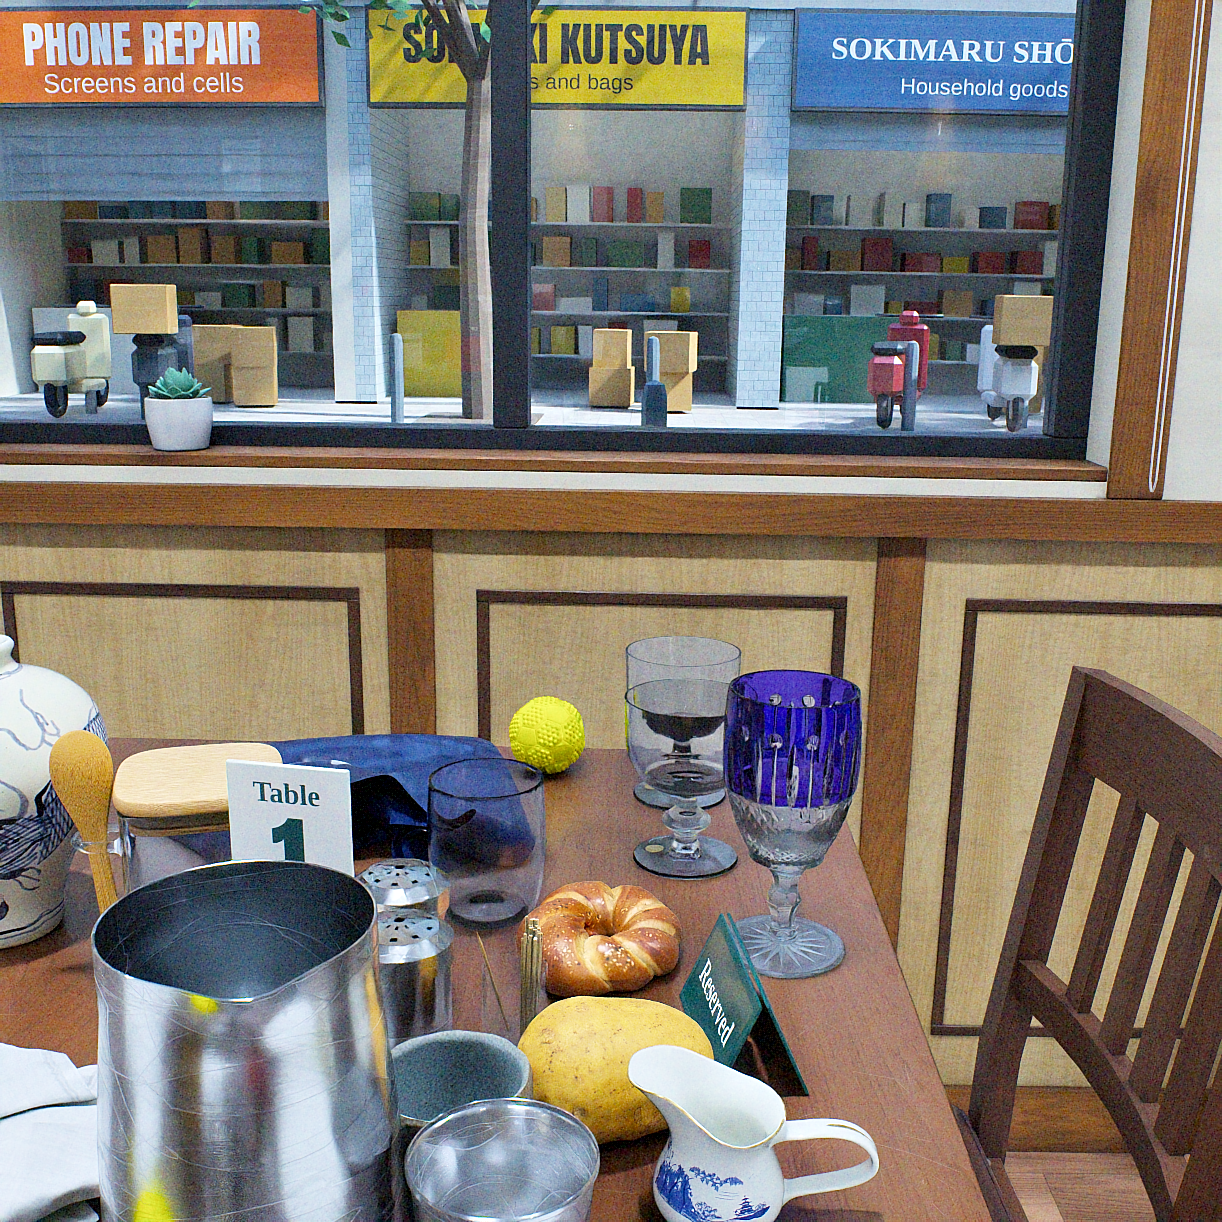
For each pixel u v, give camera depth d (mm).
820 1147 660
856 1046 751
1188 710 1680
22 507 1636
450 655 1688
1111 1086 962
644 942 811
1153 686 1674
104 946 490
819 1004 795
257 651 1693
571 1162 525
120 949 503
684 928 889
